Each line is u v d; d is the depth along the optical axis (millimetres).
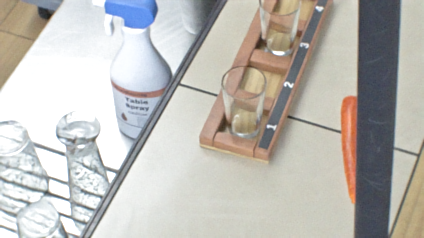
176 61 1770
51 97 1724
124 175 1329
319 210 1287
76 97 1723
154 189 1314
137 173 1331
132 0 1458
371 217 619
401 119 1379
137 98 1574
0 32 2981
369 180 597
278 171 1328
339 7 1520
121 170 1335
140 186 1318
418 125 1372
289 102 1376
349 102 1364
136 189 1315
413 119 1378
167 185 1318
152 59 1533
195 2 1737
